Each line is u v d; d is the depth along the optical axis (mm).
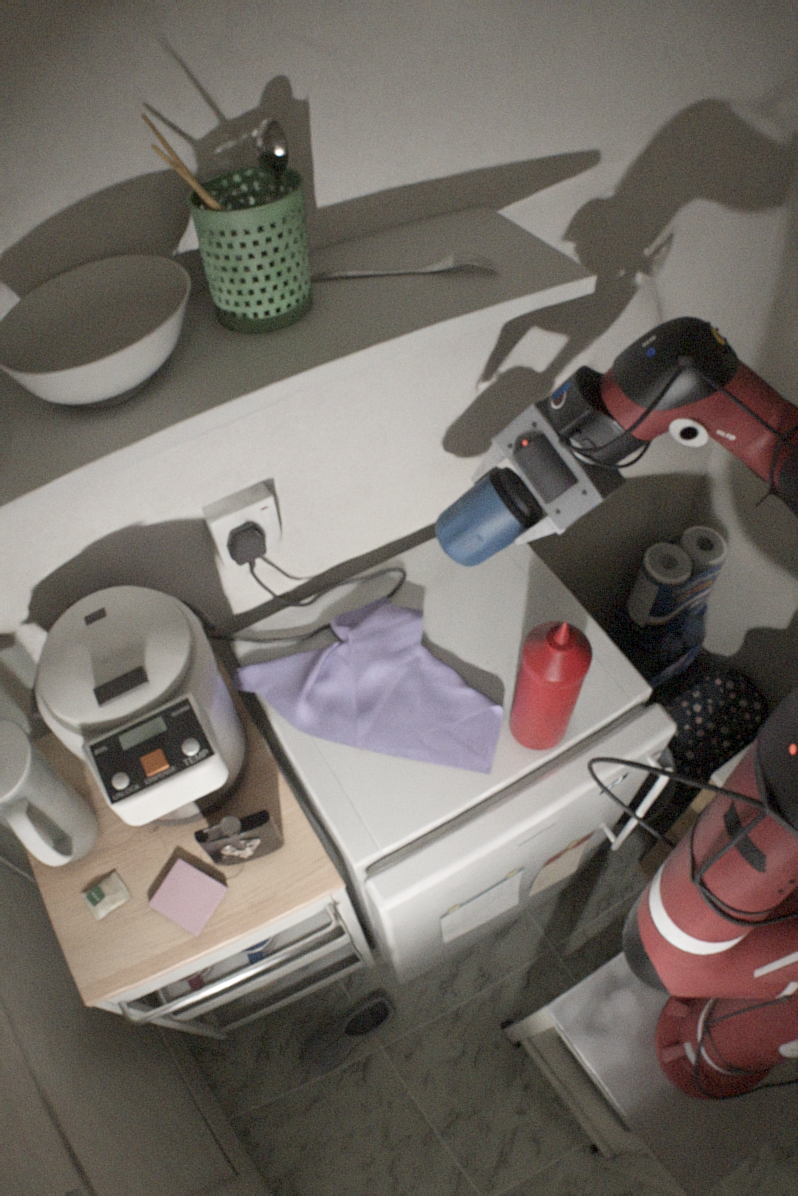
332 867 928
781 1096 801
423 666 1047
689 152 885
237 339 654
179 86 542
